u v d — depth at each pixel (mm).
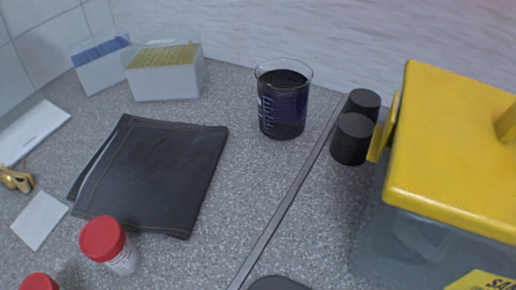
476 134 166
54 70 553
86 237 215
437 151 155
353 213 297
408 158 152
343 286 238
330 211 301
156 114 435
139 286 237
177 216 279
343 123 333
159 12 559
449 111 185
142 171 332
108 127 414
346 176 336
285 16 431
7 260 237
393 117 187
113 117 433
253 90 477
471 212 123
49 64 535
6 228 269
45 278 181
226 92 474
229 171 346
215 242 276
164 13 554
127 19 626
